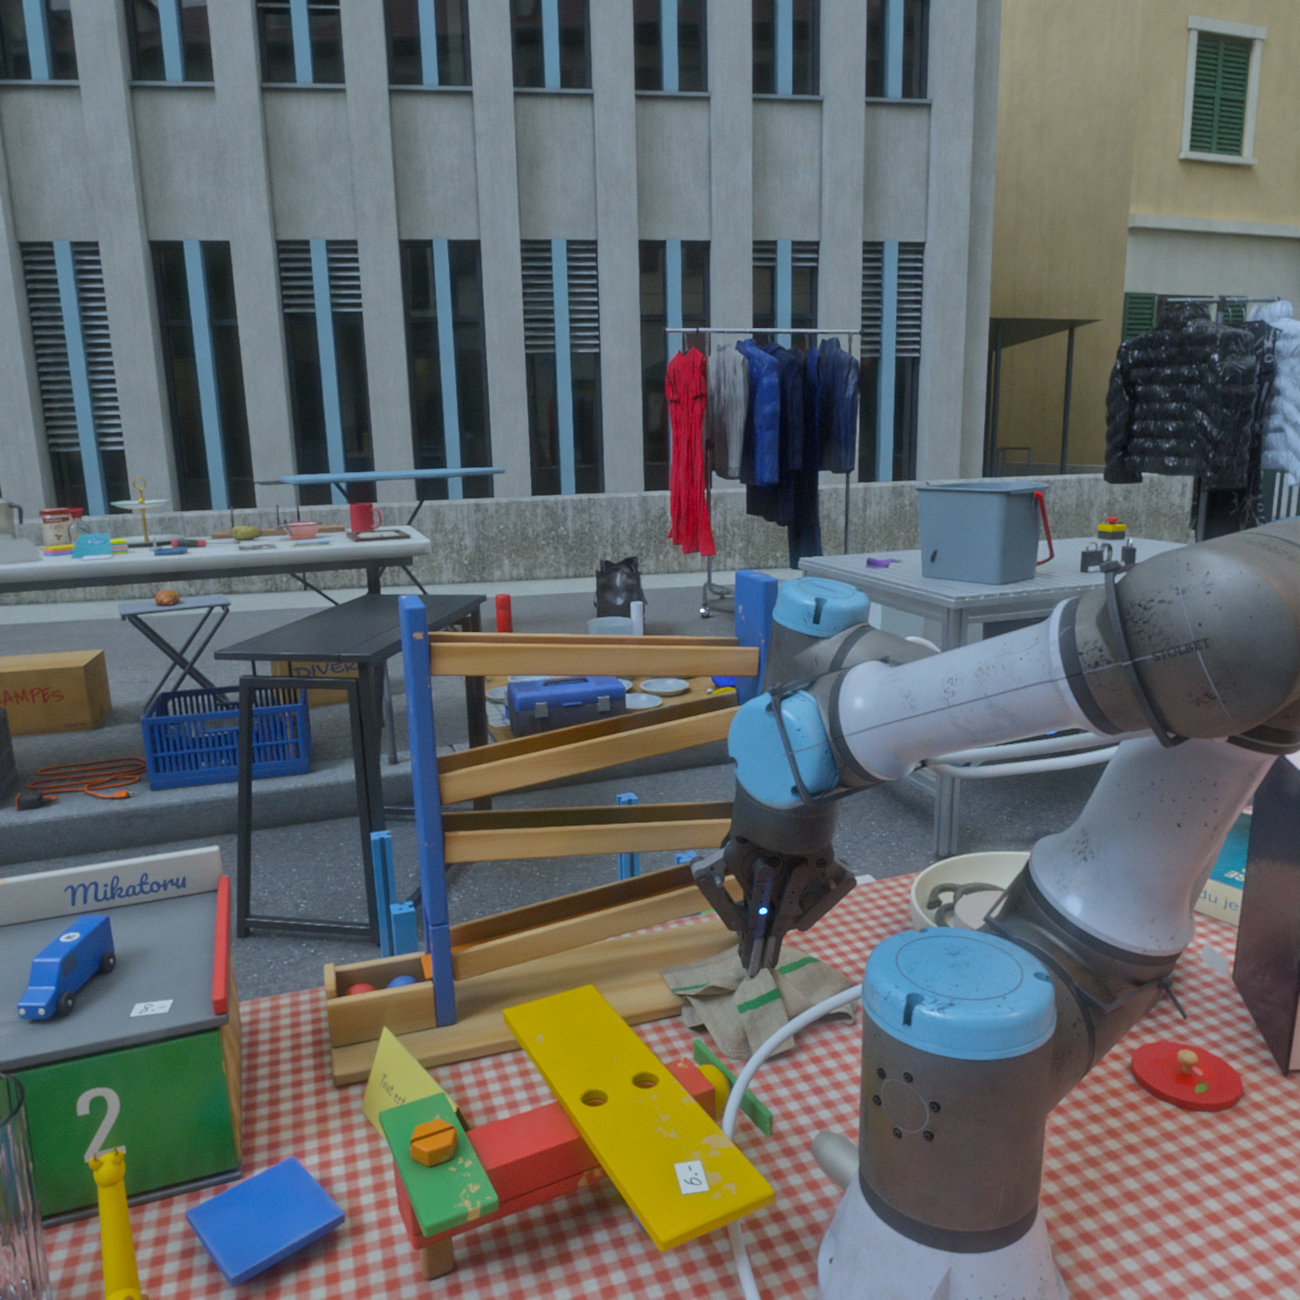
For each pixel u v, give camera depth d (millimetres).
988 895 755
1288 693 363
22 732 3743
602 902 852
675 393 5264
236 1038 734
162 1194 621
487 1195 517
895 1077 468
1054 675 422
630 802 2325
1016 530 2751
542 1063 625
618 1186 528
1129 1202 601
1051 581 2802
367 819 2324
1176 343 4287
